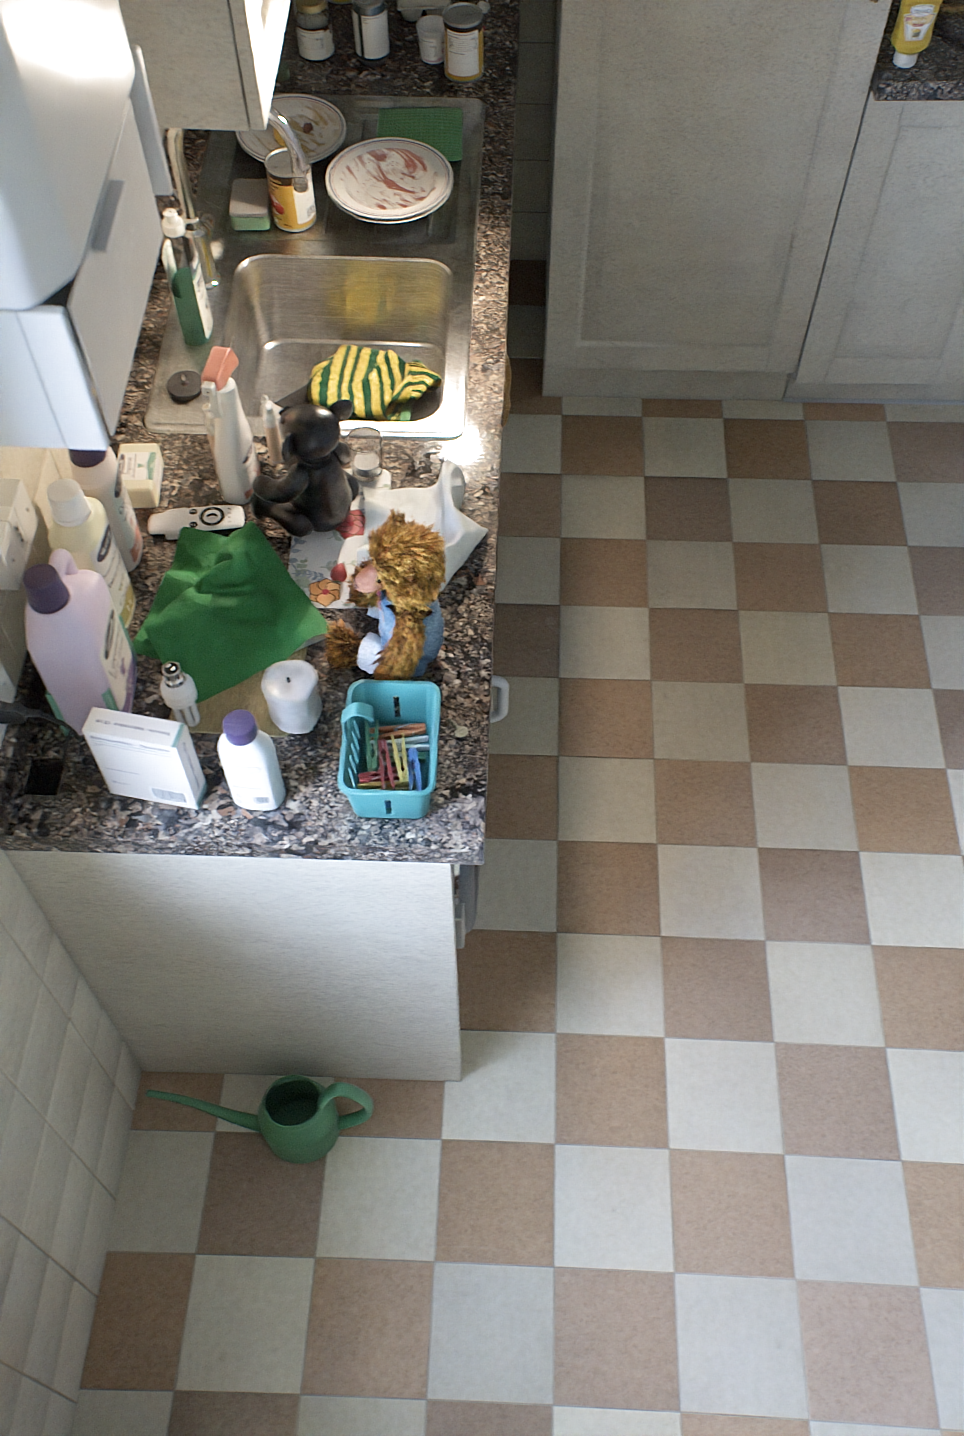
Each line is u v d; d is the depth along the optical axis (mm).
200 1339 2238
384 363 2323
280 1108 2435
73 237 1192
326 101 2538
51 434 1306
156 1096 2245
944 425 3356
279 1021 2242
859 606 3051
